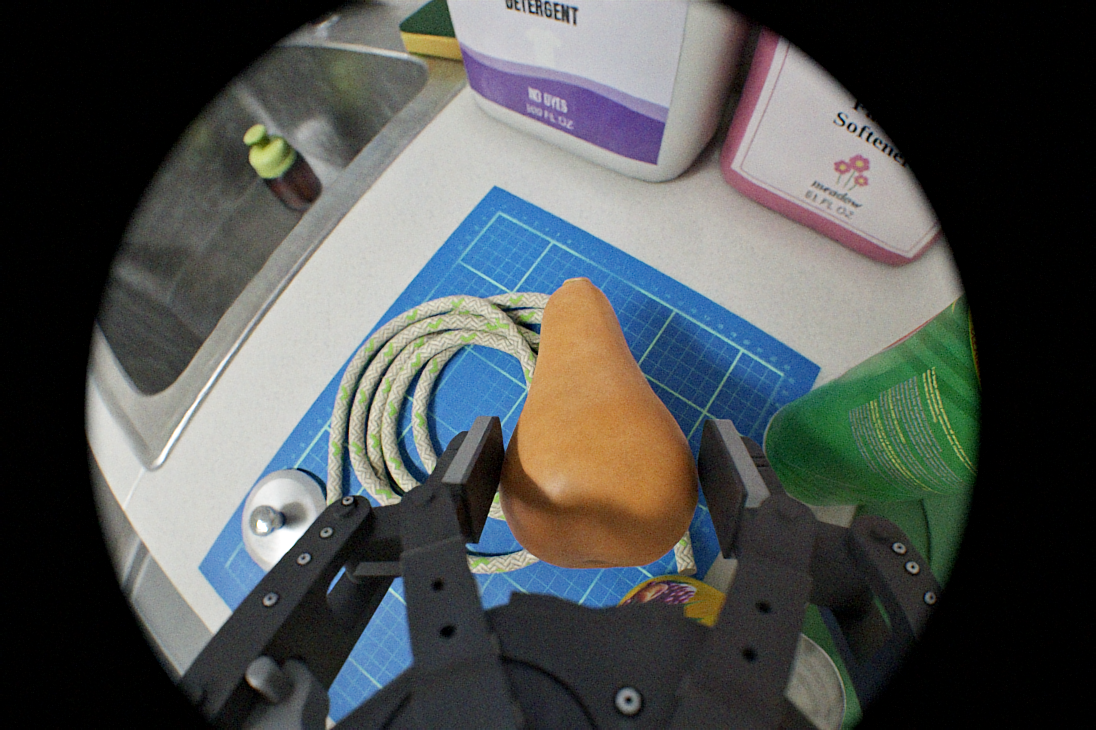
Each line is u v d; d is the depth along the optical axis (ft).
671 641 0.193
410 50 1.144
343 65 1.343
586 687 0.177
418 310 0.860
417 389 0.821
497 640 0.201
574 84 0.767
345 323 0.923
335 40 1.258
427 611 0.198
